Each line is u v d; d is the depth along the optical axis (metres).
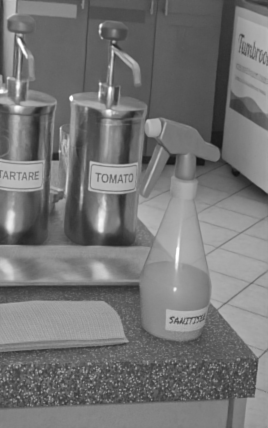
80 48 5.786
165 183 5.755
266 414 3.264
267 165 5.456
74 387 1.116
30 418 1.122
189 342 1.197
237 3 5.883
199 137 1.179
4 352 1.117
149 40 5.893
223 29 6.544
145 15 5.853
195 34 5.966
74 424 1.140
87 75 5.833
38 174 1.424
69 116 5.856
